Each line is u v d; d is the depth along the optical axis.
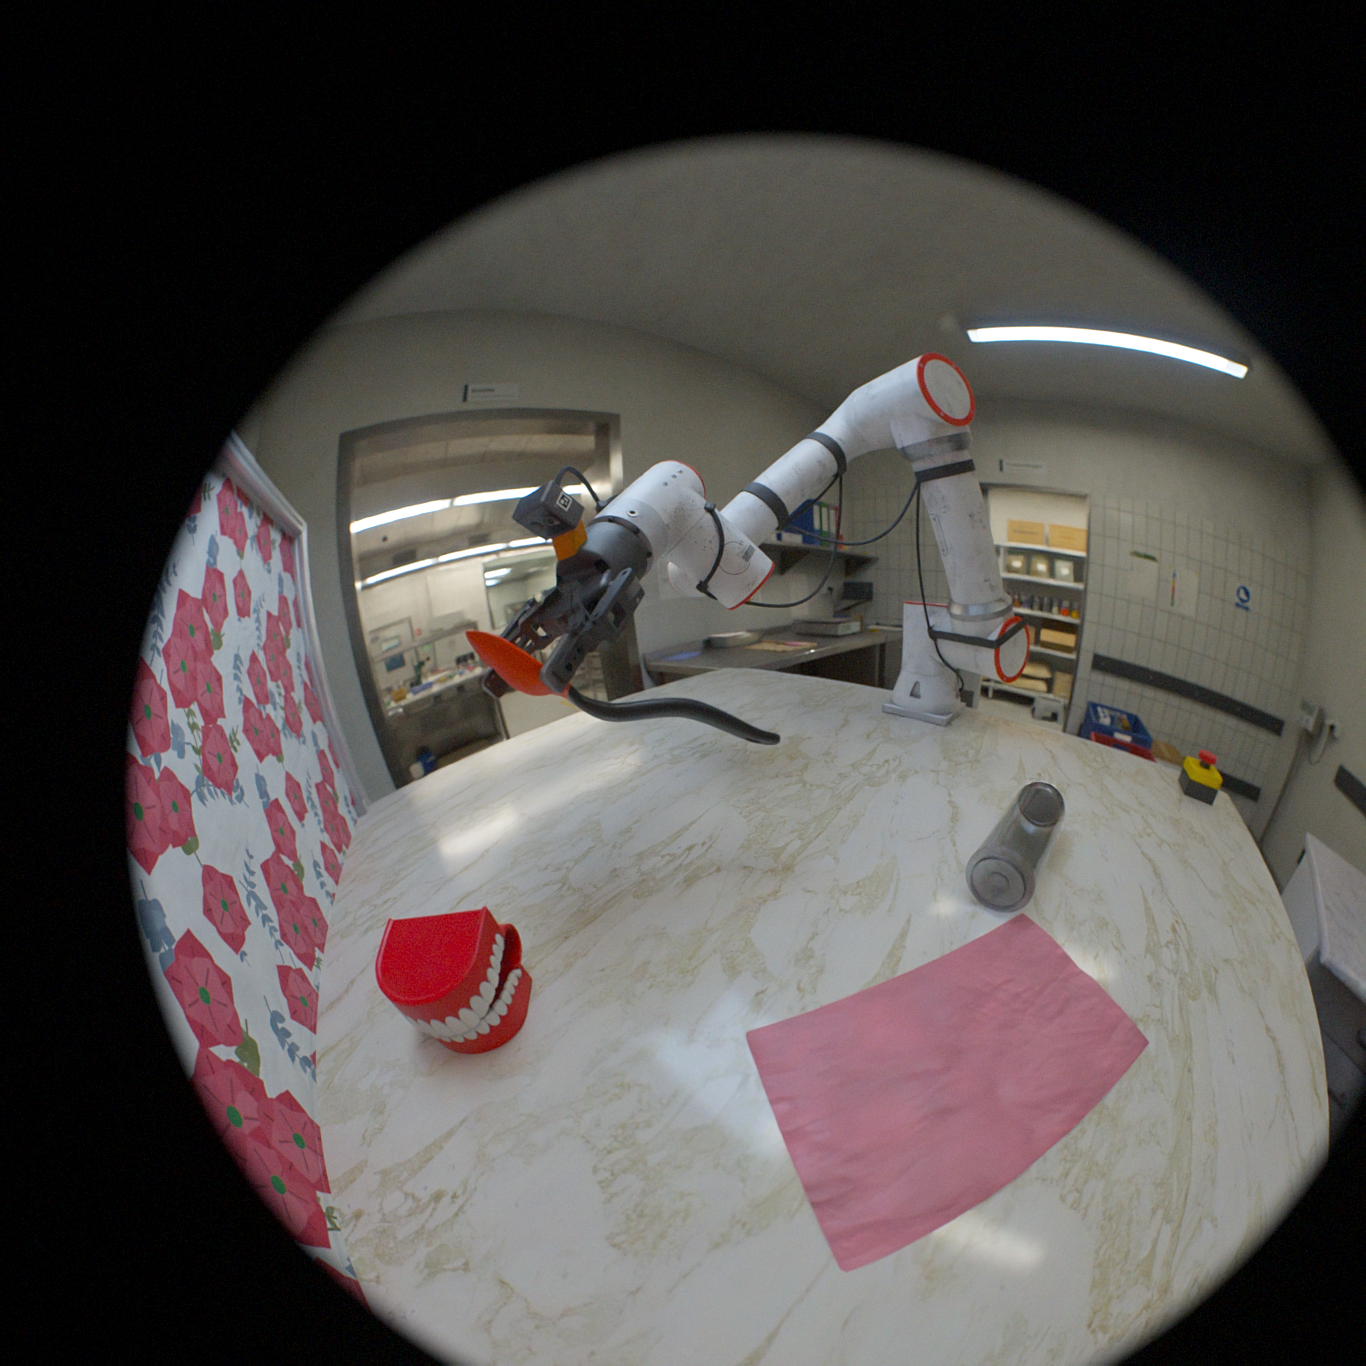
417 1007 0.146
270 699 0.202
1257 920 0.195
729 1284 0.084
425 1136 0.115
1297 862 0.785
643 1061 0.204
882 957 0.275
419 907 0.307
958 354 1.082
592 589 0.248
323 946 0.218
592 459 3.327
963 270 0.430
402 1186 0.075
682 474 0.311
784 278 0.641
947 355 1.119
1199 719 1.568
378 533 2.533
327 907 0.264
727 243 0.406
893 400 0.326
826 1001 0.245
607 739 0.724
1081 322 0.444
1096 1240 0.062
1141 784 0.475
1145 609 1.592
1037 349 0.801
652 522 0.285
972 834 0.402
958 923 0.296
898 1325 0.056
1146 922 0.251
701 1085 0.192
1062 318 0.486
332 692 0.690
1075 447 1.362
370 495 1.576
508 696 6.108
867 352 1.229
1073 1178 0.103
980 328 0.756
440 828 0.454
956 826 0.418
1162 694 1.722
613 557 0.258
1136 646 1.741
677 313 0.826
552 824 0.457
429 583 4.636
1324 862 0.253
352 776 0.482
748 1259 0.098
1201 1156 0.066
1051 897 0.304
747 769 0.569
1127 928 0.252
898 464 2.204
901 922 0.304
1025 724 0.717
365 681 0.789
